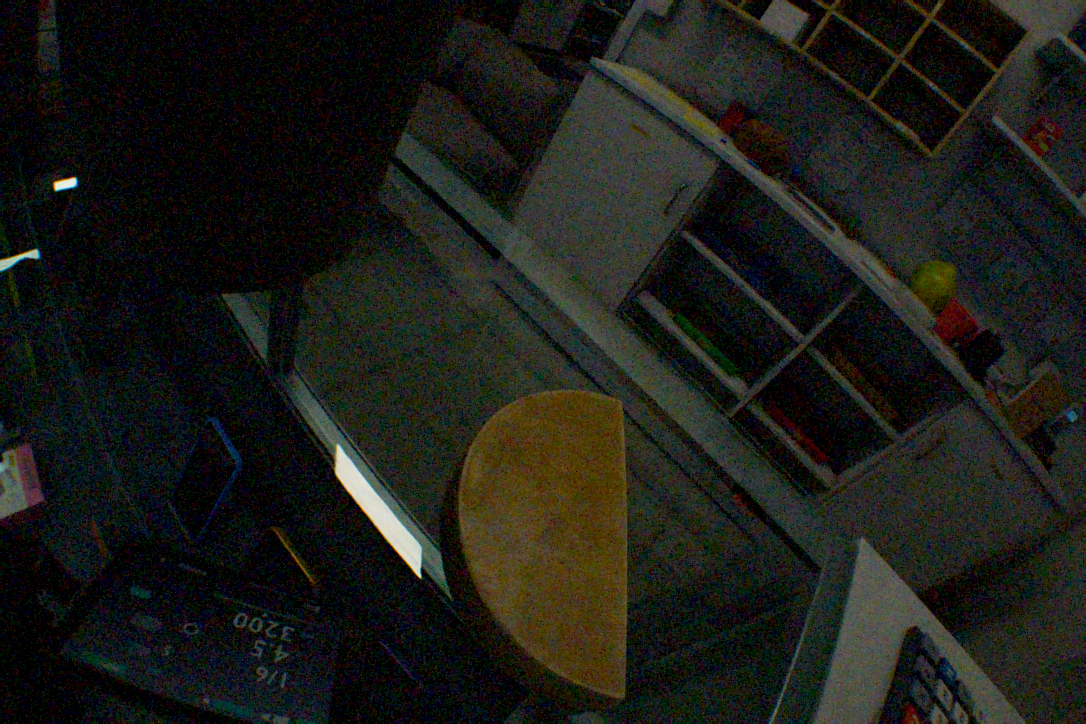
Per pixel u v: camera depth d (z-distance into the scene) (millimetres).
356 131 177
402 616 562
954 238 1192
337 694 103
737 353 1602
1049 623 993
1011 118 977
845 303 1178
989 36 920
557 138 1478
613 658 152
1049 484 936
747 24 1319
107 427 515
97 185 154
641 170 1363
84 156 146
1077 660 814
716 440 317
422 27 156
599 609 163
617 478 207
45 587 78
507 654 148
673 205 1348
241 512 548
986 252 1150
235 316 708
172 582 110
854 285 1195
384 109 180
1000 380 1159
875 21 1094
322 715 95
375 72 157
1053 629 964
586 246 1563
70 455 468
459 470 183
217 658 96
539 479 191
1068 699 756
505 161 1683
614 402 241
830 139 1317
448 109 1618
